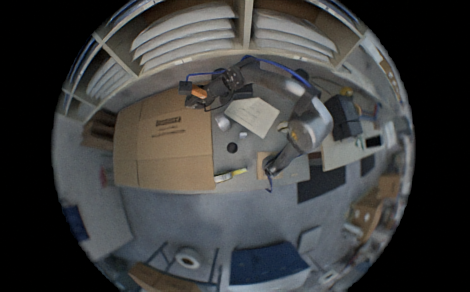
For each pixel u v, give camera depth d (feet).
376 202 2.096
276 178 1.942
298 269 1.829
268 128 2.105
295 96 0.529
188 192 1.982
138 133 2.121
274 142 2.071
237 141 2.086
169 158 2.032
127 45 0.453
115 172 2.008
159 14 0.455
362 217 2.607
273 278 1.784
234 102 2.179
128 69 0.661
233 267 2.686
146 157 2.042
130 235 3.892
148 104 2.212
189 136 2.076
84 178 1.827
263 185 1.976
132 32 0.389
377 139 1.163
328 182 4.368
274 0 0.432
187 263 3.480
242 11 0.440
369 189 3.953
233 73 0.800
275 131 2.098
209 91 1.179
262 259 2.939
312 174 4.460
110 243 1.793
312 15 0.472
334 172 4.428
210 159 2.014
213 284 1.753
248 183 1.988
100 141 1.956
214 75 1.366
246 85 0.947
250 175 2.005
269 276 1.933
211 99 1.298
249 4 0.318
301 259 2.268
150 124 2.137
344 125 1.335
